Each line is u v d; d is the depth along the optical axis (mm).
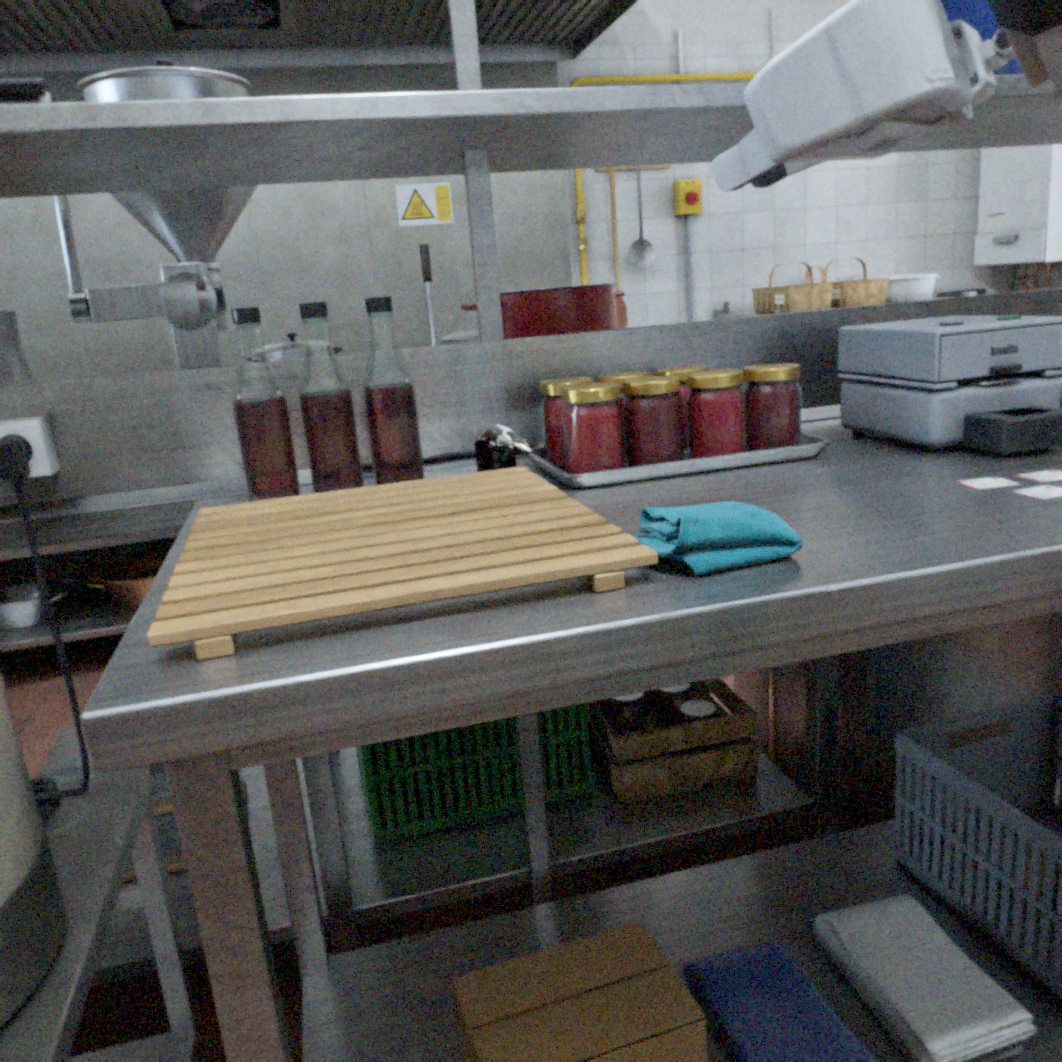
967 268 4095
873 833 1457
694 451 1069
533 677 592
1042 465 937
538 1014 985
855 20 349
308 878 1209
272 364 1110
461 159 1180
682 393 1121
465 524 792
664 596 641
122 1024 1451
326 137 951
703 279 3789
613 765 1599
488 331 1169
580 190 3528
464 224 3487
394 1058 1099
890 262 3990
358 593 627
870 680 1555
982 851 1191
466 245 3507
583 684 670
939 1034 1015
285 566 708
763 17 3598
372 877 1450
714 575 677
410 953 1274
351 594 626
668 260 3731
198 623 592
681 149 1254
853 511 822
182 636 585
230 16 2817
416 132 965
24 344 3200
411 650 580
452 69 3345
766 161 436
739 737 1619
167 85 1349
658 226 3686
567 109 926
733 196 3737
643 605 627
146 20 2780
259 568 708
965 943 1208
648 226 3676
